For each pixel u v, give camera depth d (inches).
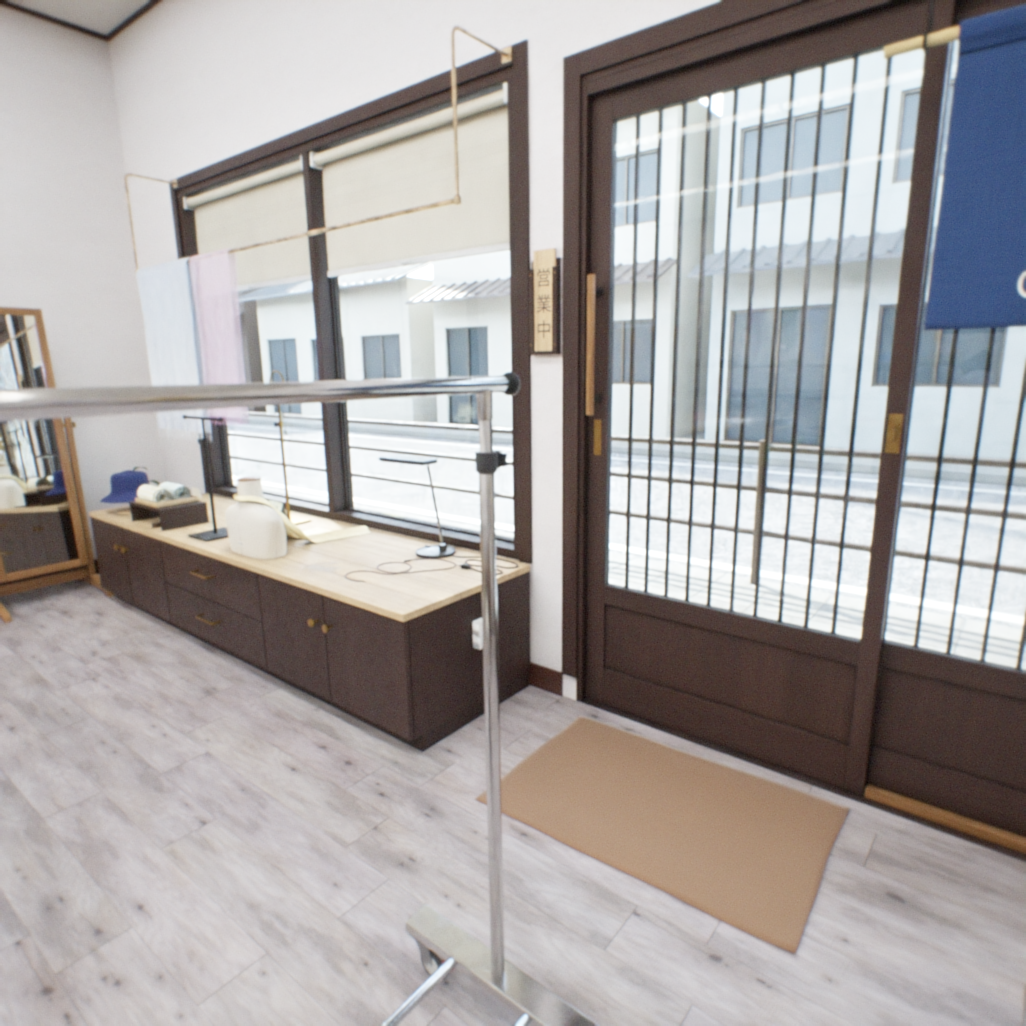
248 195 129.16
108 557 134.99
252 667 108.78
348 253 113.63
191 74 130.07
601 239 82.09
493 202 92.72
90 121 147.47
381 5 96.45
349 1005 50.84
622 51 74.71
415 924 52.18
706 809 72.52
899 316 63.83
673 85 73.28
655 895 61.05
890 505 67.24
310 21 106.36
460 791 76.35
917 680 70.34
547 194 84.76
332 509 126.55
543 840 68.30
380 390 32.24
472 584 88.39
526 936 56.82
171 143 139.26
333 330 121.19
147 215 151.25
